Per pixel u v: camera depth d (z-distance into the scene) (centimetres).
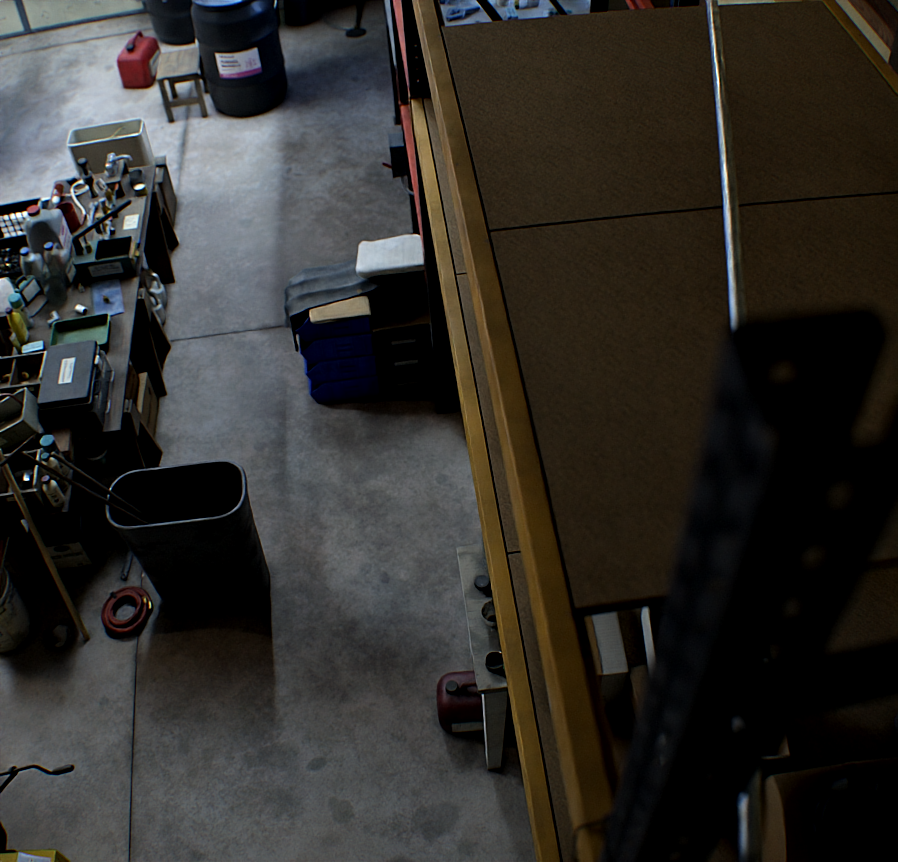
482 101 223.4
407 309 491.7
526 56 235.1
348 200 635.8
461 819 386.6
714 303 178.6
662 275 183.8
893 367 166.7
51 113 733.2
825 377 49.9
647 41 237.6
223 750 409.8
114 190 539.8
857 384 47.6
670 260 186.3
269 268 598.8
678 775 70.0
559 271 185.9
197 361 553.4
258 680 429.9
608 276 184.4
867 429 158.6
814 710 69.7
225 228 626.0
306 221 625.0
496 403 175.3
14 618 432.1
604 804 123.2
